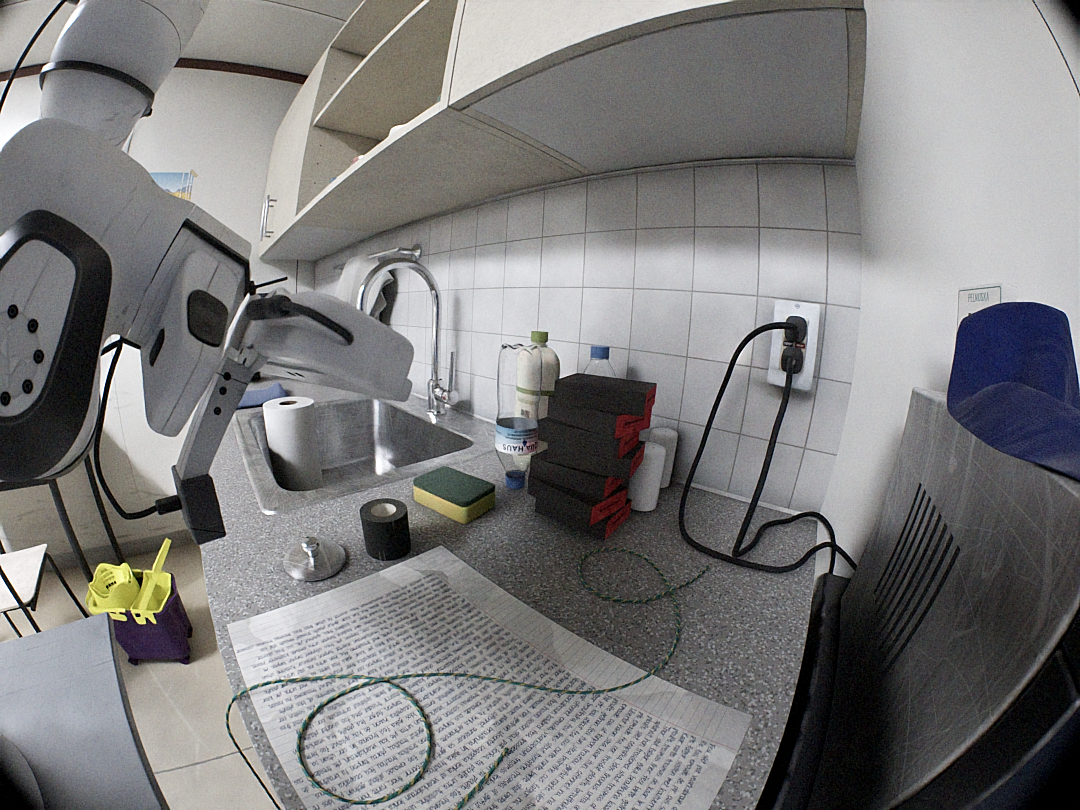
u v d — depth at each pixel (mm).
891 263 316
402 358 199
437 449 796
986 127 145
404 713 169
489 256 787
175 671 603
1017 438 68
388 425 948
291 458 631
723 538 391
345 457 925
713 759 130
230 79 1011
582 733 165
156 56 82
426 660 219
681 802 105
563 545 387
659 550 376
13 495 446
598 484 397
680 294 524
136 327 116
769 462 301
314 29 957
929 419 190
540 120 405
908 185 272
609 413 375
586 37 235
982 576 68
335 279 1445
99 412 133
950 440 145
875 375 352
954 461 133
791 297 414
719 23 178
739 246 452
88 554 784
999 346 108
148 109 112
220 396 174
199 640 782
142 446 1086
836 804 63
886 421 344
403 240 1026
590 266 623
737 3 149
